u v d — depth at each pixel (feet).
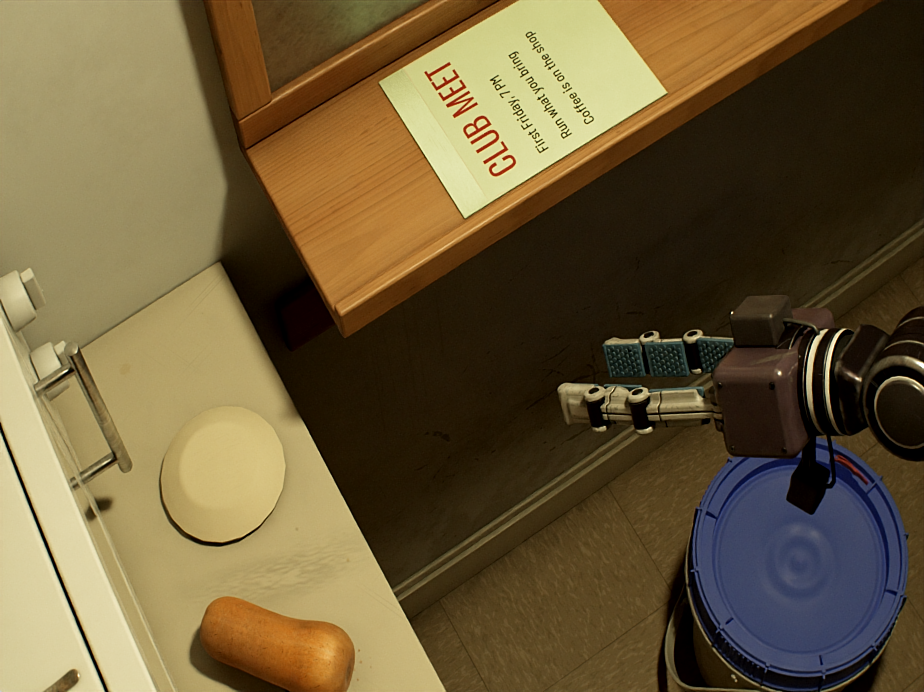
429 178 4.069
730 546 6.372
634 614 7.097
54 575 3.137
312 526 4.124
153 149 4.037
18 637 3.074
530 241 5.507
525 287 5.717
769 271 6.918
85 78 3.706
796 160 6.298
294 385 5.264
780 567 6.314
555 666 7.011
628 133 4.038
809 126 6.153
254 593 4.047
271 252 4.665
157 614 4.036
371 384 5.559
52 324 4.284
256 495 4.114
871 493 6.355
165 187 4.172
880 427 3.087
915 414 3.006
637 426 3.458
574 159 4.008
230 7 3.731
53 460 3.264
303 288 4.859
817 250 7.080
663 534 7.269
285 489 4.179
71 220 4.035
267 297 4.815
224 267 4.579
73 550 3.164
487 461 6.567
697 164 5.826
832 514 6.399
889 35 6.011
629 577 7.183
